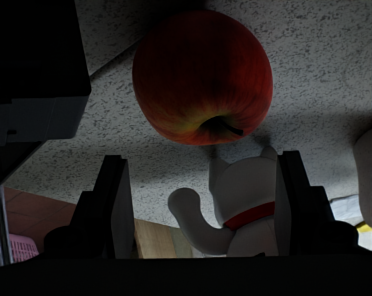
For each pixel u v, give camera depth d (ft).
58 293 0.328
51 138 0.792
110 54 0.983
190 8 0.937
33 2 0.753
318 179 1.850
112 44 0.960
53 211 8.684
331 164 1.760
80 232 0.473
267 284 0.328
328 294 0.316
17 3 0.741
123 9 0.888
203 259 0.355
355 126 1.548
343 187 2.006
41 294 0.328
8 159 0.933
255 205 1.315
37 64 0.707
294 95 1.293
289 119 1.396
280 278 0.332
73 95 0.718
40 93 0.700
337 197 2.093
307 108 1.369
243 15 0.983
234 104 0.848
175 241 9.635
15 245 8.920
